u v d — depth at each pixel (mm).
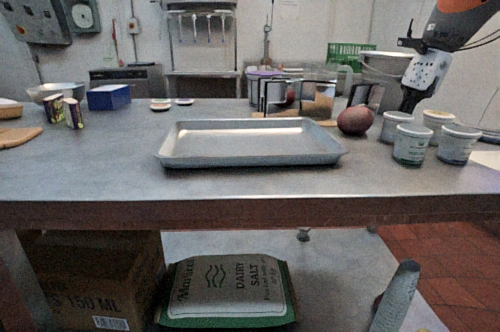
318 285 1068
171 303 903
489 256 1486
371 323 906
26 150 572
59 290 788
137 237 927
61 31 2879
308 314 949
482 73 1726
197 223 469
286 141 628
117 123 764
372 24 3093
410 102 711
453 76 1927
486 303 1224
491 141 636
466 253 1497
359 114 651
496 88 1649
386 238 1634
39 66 3164
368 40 3203
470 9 593
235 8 2807
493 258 1476
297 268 1150
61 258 820
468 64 1815
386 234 1670
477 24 606
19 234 951
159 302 943
